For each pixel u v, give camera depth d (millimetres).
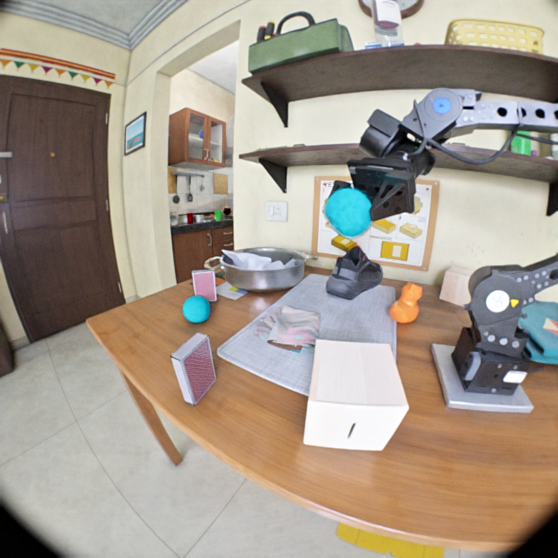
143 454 585
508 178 485
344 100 693
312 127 780
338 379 190
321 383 187
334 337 403
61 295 1255
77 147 1210
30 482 259
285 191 899
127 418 734
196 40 942
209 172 2615
